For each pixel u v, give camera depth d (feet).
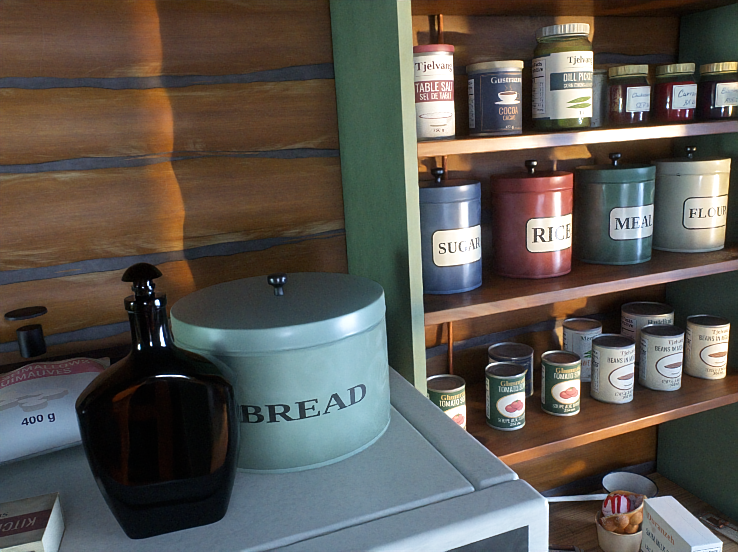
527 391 3.895
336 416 1.979
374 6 2.778
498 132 3.168
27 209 3.047
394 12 2.591
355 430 2.037
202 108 3.240
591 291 3.233
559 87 3.250
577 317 4.446
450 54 3.013
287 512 1.765
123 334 3.360
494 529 1.697
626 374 3.707
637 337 4.219
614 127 3.405
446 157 3.730
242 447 1.957
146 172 3.230
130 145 3.161
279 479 1.938
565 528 4.363
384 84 2.794
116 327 3.331
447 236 3.136
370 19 2.842
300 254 3.599
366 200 3.224
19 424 2.014
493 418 3.525
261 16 3.253
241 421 1.934
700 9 3.934
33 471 2.079
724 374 4.024
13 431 1.993
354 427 2.032
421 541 1.623
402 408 2.382
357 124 3.194
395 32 2.609
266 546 1.632
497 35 3.750
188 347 1.976
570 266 3.505
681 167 3.718
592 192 3.586
